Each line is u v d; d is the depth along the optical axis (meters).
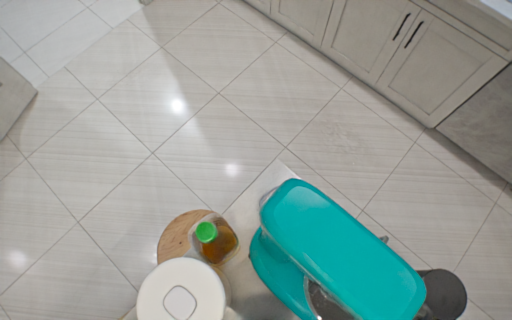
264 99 2.040
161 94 2.063
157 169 1.872
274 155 1.897
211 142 1.934
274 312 0.760
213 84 2.086
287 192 0.512
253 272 0.795
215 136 1.948
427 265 1.657
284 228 0.491
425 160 1.877
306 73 2.112
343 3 1.643
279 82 2.087
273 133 1.951
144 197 1.810
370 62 1.826
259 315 0.758
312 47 2.192
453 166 1.861
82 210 1.785
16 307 1.596
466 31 1.283
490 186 1.812
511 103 1.368
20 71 2.151
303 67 2.130
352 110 2.006
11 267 1.670
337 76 2.101
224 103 2.034
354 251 0.477
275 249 0.659
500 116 1.455
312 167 1.867
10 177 1.862
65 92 2.080
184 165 1.881
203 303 0.542
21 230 1.744
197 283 0.554
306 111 2.005
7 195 1.821
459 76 1.468
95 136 1.956
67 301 1.607
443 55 1.451
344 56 1.939
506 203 1.774
